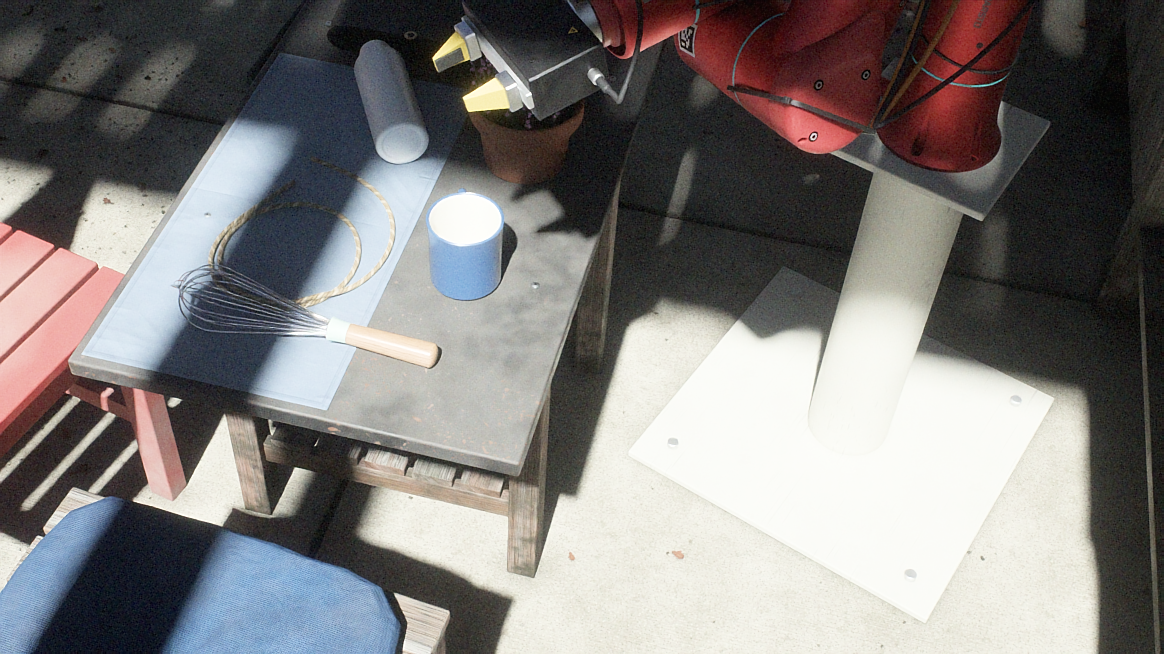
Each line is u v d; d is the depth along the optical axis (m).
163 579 1.417
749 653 1.950
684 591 2.012
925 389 2.283
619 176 1.752
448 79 1.851
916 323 1.972
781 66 1.193
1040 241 2.558
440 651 1.486
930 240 1.841
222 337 1.521
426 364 1.495
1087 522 2.135
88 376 1.500
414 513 2.076
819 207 2.587
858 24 1.175
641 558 2.046
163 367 1.488
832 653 1.957
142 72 2.741
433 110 1.804
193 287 1.569
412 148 1.717
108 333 1.516
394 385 1.491
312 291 1.575
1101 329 2.415
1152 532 1.882
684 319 2.375
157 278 1.575
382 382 1.493
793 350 2.324
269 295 1.567
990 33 1.601
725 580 2.028
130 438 2.140
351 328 1.500
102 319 1.531
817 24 1.179
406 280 1.597
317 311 1.555
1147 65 2.404
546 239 1.656
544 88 1.177
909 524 2.099
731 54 1.248
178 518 1.474
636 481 2.139
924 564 2.052
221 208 1.658
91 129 2.619
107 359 1.491
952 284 2.469
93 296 1.742
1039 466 2.204
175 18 2.866
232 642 1.373
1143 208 2.258
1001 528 2.119
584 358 2.258
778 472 2.151
